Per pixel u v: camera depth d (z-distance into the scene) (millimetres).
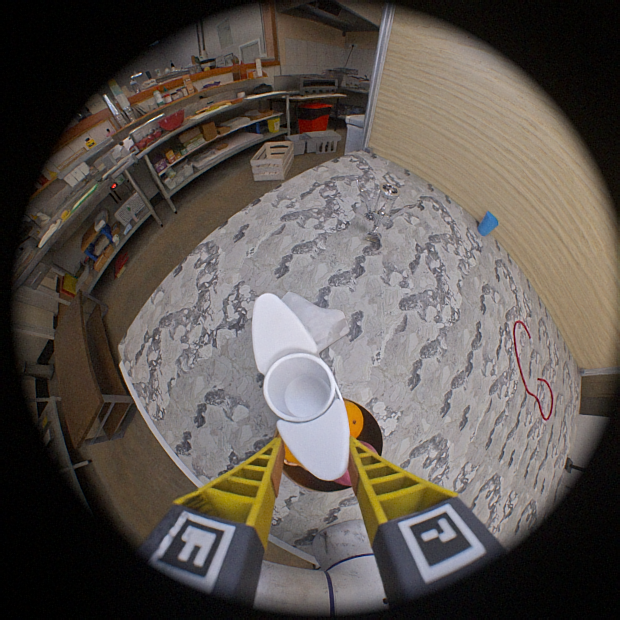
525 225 399
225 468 288
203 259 469
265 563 102
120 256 1313
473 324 431
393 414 354
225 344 394
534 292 499
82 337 588
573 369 353
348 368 389
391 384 378
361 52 1102
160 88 549
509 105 158
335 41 967
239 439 322
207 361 378
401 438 333
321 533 216
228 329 407
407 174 665
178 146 1144
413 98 350
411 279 468
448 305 448
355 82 1622
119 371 934
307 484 215
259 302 124
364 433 297
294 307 399
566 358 378
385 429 342
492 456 279
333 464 71
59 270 702
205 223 1460
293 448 82
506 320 440
